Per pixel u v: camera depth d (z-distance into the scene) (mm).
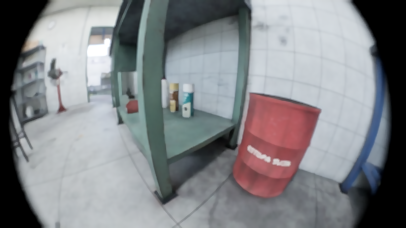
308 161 383
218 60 661
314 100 336
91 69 4720
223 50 616
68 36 823
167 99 829
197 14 516
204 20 593
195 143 385
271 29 382
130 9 355
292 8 245
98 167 367
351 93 166
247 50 476
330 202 153
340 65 183
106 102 1878
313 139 361
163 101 816
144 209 257
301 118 209
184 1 376
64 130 569
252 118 332
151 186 356
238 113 578
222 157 568
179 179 411
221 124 573
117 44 652
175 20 588
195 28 713
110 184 308
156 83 202
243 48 467
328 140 296
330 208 128
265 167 292
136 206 259
